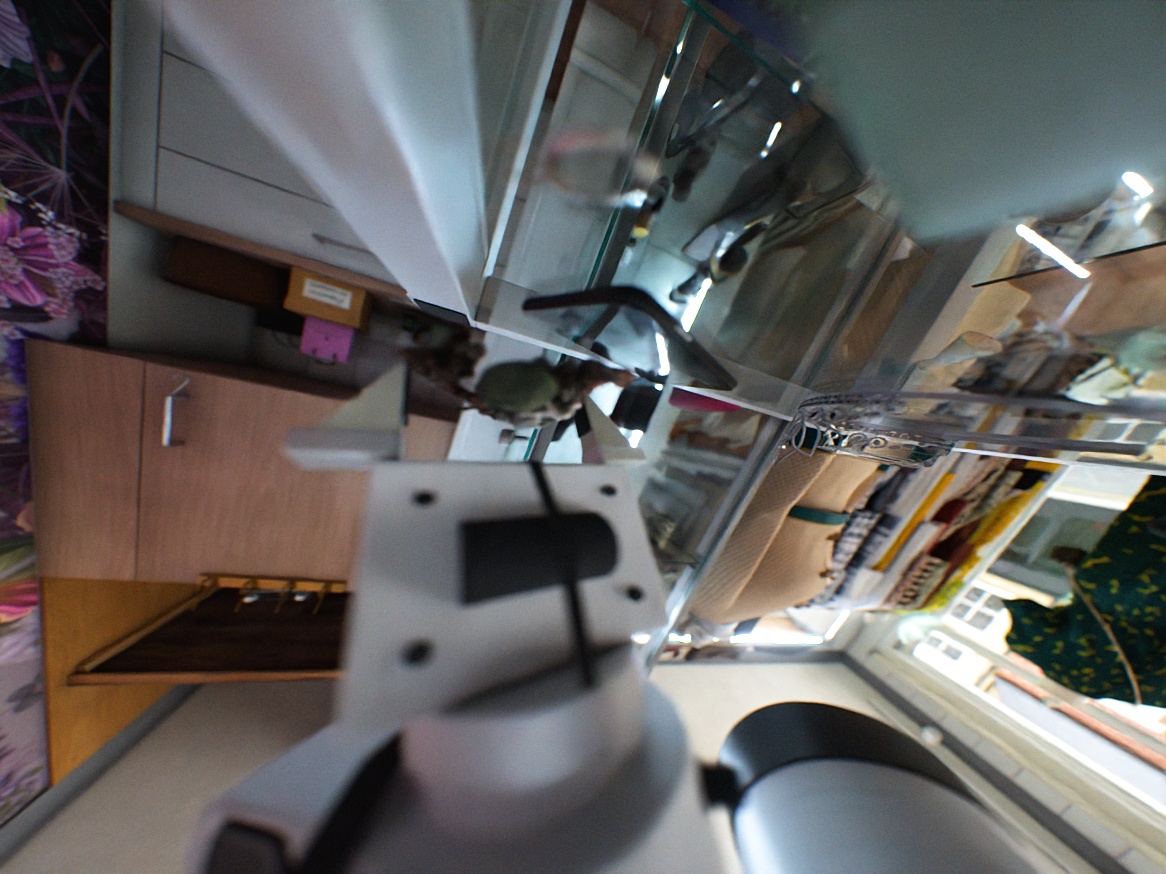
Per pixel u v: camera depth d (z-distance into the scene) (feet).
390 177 0.245
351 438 0.303
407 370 0.383
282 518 2.362
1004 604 4.199
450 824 0.196
